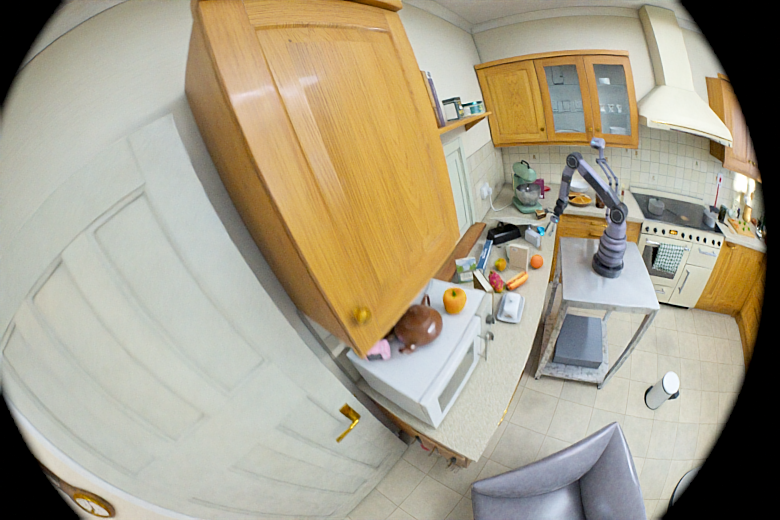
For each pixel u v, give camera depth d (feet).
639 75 1.995
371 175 1.368
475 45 5.024
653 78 1.646
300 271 1.313
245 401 1.474
